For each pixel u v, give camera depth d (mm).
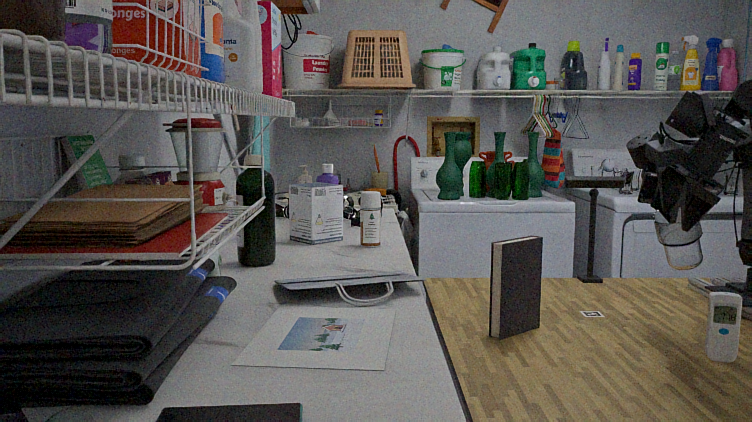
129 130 1361
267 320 1032
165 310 819
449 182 2912
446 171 2917
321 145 3676
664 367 1302
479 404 1129
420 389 769
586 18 3613
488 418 1076
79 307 822
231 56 1138
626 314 1659
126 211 796
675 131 3710
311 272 1357
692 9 3619
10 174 901
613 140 3709
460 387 1210
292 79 3363
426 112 3664
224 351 893
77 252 702
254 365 839
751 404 1133
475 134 3683
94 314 796
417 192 3241
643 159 1499
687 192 1226
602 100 3677
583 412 1100
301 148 3676
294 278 1305
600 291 1882
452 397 748
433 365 845
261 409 695
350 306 1111
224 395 750
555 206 2878
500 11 3575
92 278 966
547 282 1984
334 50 3606
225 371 822
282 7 2286
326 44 3371
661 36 3635
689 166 1258
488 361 1331
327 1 3569
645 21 3622
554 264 2916
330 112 3461
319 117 3593
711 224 2896
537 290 1529
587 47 3634
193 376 805
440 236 2887
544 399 1151
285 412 689
